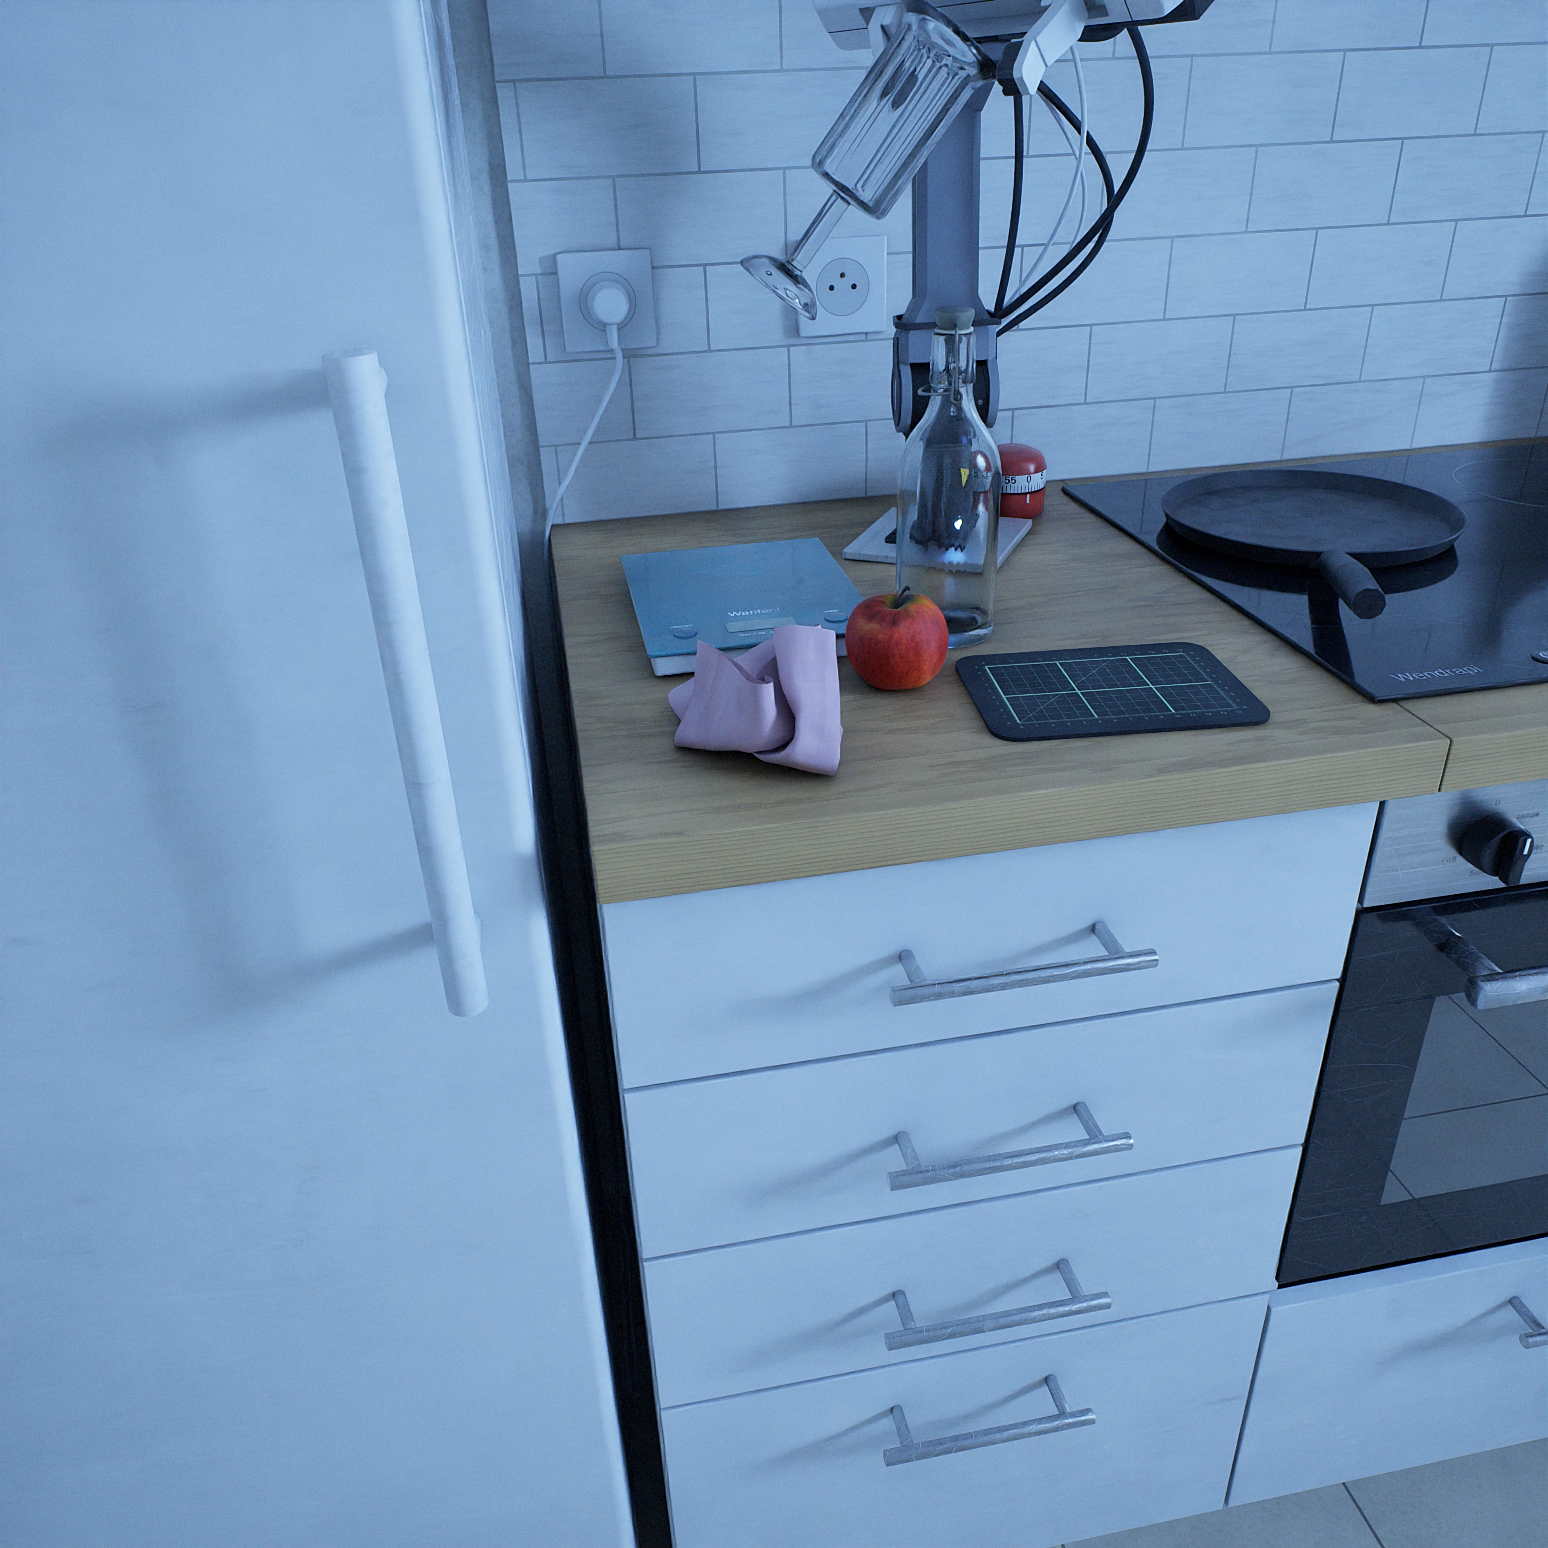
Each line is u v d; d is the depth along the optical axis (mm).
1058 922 805
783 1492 1025
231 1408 863
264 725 646
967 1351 989
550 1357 899
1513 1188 1021
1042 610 980
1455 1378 1133
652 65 1061
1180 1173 937
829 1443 1007
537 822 787
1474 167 1232
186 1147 757
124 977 697
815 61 1083
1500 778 790
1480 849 823
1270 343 1275
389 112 533
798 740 732
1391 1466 1181
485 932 727
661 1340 915
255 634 623
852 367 1208
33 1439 842
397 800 679
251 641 625
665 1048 793
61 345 550
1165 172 1179
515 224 1097
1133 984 842
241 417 577
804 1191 873
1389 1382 1116
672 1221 863
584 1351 903
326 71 522
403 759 607
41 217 527
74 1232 770
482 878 710
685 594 973
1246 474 1220
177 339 557
